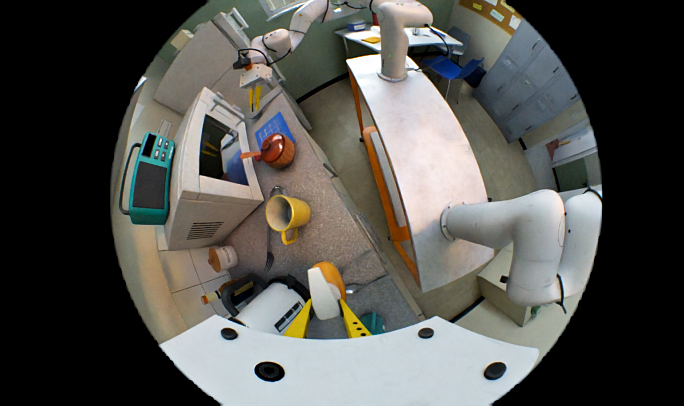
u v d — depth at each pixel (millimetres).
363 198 1256
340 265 334
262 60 223
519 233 96
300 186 365
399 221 892
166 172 115
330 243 342
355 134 1322
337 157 1321
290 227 271
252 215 380
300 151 376
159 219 89
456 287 1050
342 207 346
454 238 329
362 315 312
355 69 428
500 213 144
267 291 267
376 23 628
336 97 1400
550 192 53
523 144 975
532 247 68
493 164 1105
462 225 253
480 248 317
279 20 356
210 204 198
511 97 623
